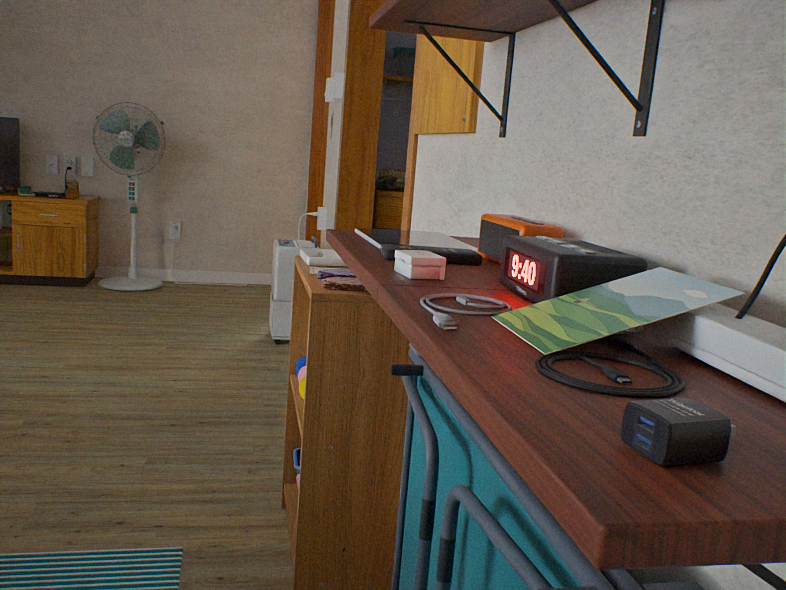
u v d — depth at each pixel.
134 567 1.734
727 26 0.720
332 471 1.569
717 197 0.725
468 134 1.536
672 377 0.545
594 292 0.696
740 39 0.700
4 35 4.699
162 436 2.513
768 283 0.650
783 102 0.641
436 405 1.234
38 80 4.788
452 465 1.132
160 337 3.728
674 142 0.801
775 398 0.523
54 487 2.100
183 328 3.937
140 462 2.302
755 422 0.468
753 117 0.678
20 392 2.815
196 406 2.817
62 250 4.629
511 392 0.489
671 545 0.325
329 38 4.990
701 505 0.344
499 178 1.340
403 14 1.194
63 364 3.186
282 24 5.006
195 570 1.754
